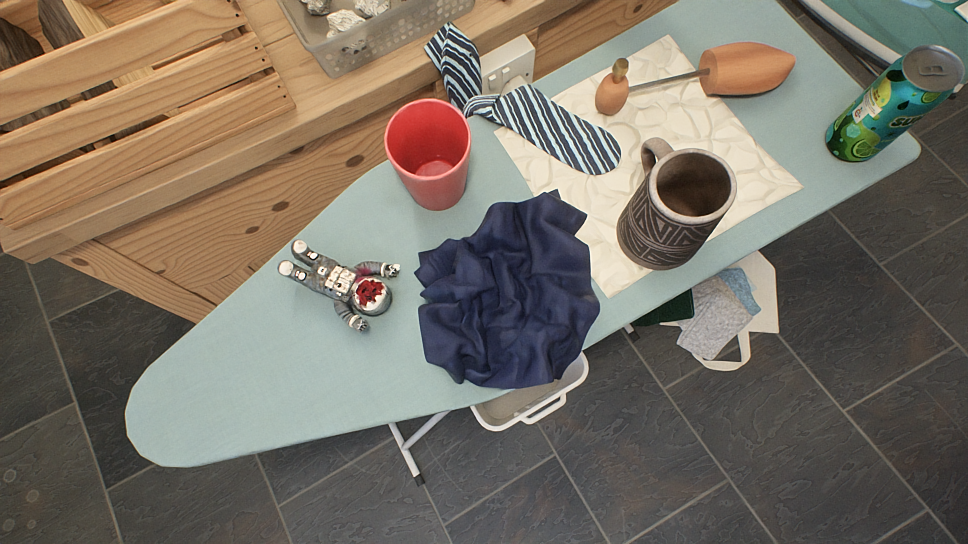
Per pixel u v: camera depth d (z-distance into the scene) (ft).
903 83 1.739
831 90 2.162
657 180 1.854
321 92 2.328
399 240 2.029
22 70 1.685
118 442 4.770
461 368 1.708
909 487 4.470
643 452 4.590
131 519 4.569
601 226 2.018
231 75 2.030
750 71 2.081
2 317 5.166
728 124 2.132
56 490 4.665
